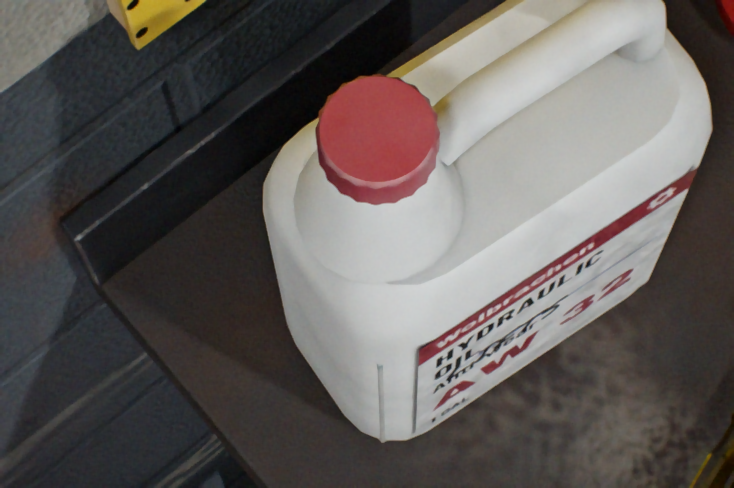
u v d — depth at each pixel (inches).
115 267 36.26
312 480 35.18
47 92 29.67
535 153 28.37
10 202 31.97
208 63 33.27
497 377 34.72
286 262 29.74
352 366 30.50
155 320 36.29
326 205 26.66
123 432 48.08
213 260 36.72
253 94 34.74
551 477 35.18
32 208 32.83
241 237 36.88
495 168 28.29
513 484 35.14
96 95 31.04
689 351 36.03
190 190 35.84
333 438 35.46
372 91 25.44
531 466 35.26
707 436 35.44
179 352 36.06
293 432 35.50
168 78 32.56
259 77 34.86
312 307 30.09
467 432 35.49
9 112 29.28
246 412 35.64
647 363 35.95
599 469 35.23
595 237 29.54
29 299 36.14
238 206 37.11
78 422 44.67
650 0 27.47
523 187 28.18
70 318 38.61
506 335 31.86
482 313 29.20
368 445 35.41
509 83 26.66
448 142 26.79
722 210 37.03
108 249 35.23
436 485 35.14
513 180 28.22
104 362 42.47
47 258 35.14
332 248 27.30
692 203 37.09
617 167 28.36
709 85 37.98
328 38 35.13
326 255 27.56
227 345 36.11
